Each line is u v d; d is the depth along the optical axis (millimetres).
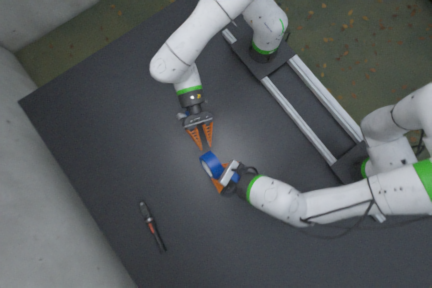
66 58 2086
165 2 2183
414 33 2139
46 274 911
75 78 1197
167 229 1078
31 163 1272
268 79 1168
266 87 1185
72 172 1119
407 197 545
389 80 2065
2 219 906
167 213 1089
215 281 1042
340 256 1062
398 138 863
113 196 1101
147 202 1097
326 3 2188
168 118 1164
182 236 1073
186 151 1137
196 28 668
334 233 1078
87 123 1158
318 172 1123
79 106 1172
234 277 1045
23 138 1362
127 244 1066
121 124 1158
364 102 2031
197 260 1056
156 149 1138
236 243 1069
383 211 593
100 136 1148
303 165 1129
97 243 1305
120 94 1184
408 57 2101
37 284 855
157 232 1055
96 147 1139
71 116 1164
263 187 679
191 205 1096
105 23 2144
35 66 2072
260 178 717
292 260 1058
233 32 1243
